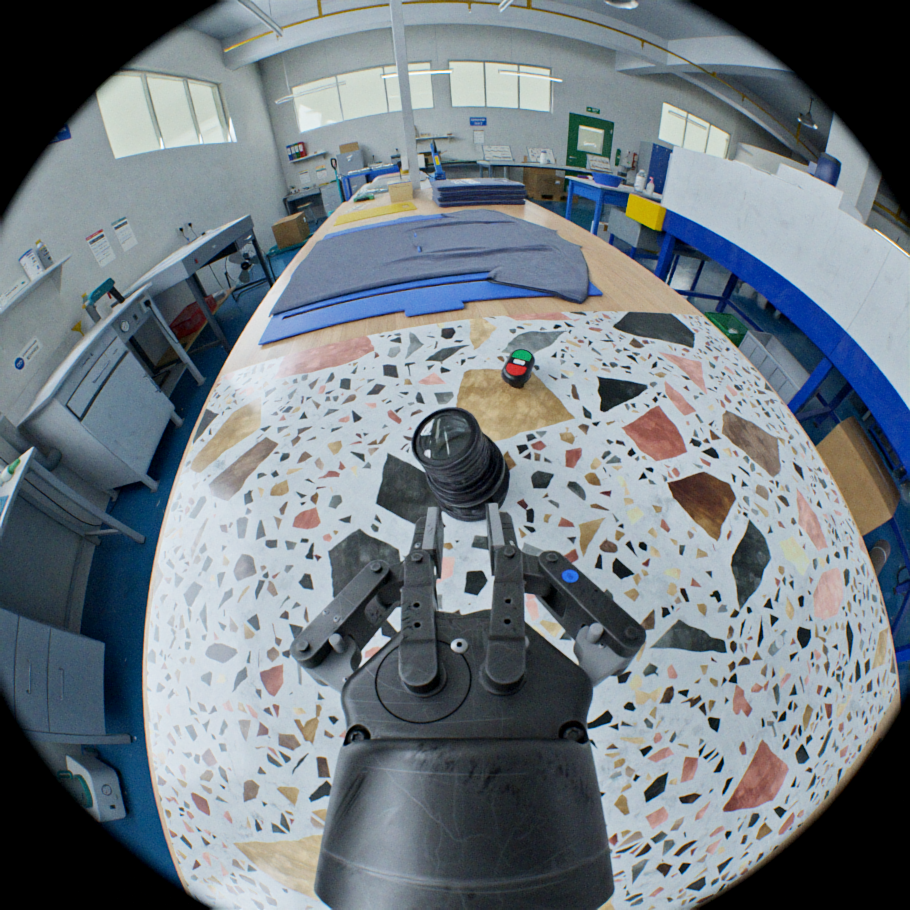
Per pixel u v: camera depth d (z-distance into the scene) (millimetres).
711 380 330
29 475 597
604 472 261
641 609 190
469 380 337
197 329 1894
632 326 400
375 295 485
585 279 469
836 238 389
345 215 1035
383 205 1098
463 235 644
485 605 205
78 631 697
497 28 1960
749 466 250
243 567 224
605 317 413
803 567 175
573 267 505
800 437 266
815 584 161
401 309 434
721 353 368
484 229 675
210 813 85
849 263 382
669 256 1571
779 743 88
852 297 434
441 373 347
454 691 78
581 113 3578
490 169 3069
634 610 191
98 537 1066
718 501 232
